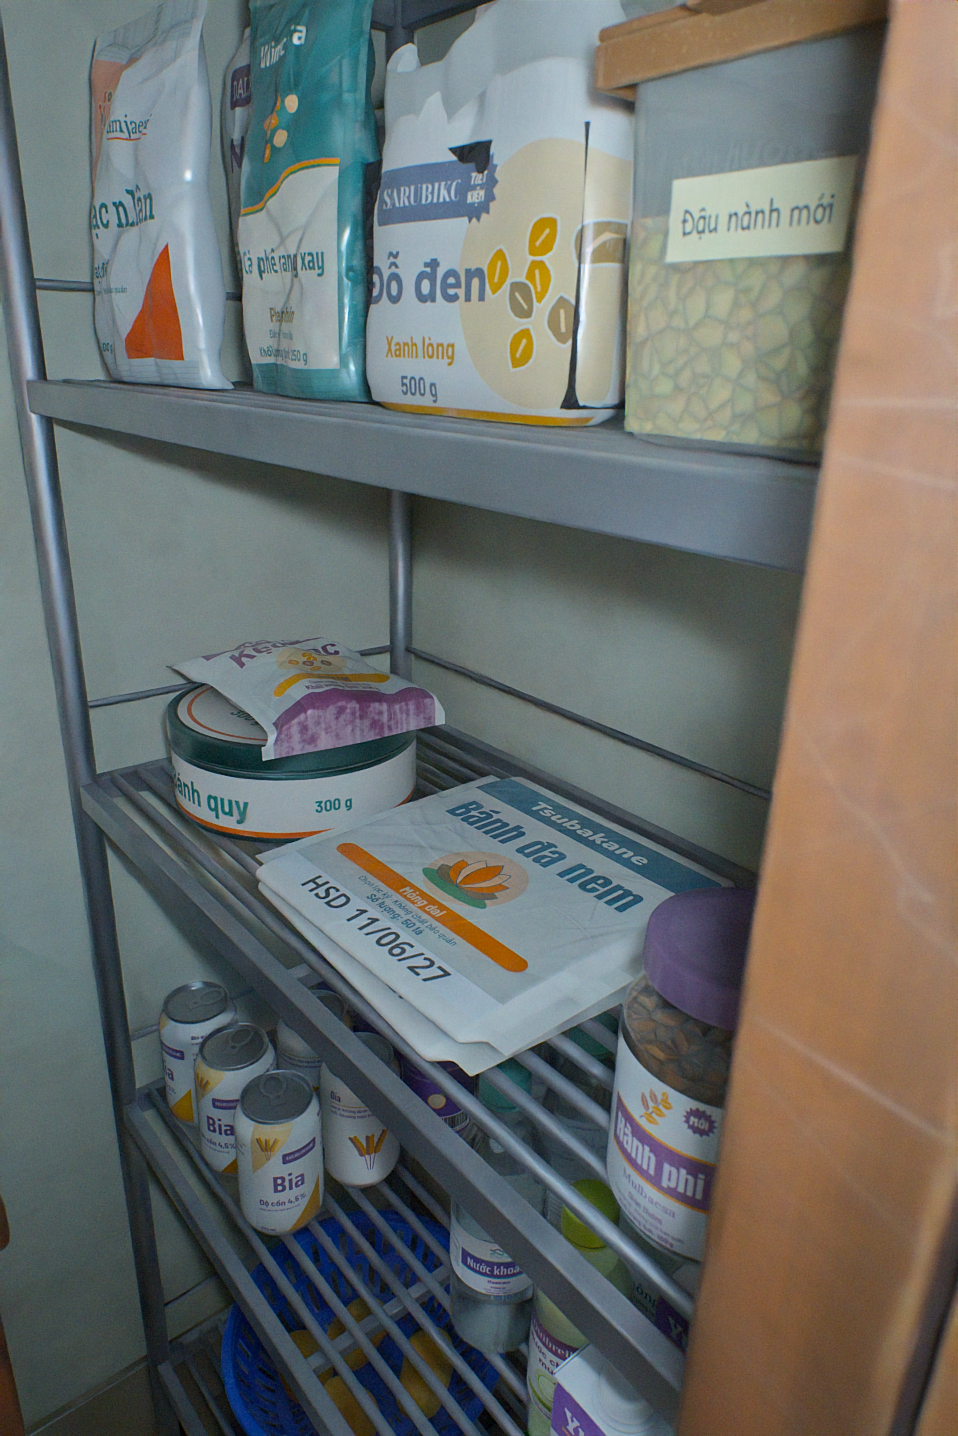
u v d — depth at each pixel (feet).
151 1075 3.159
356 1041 1.630
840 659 0.409
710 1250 0.551
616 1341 1.169
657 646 2.477
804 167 0.781
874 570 0.389
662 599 2.432
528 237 1.160
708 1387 0.578
